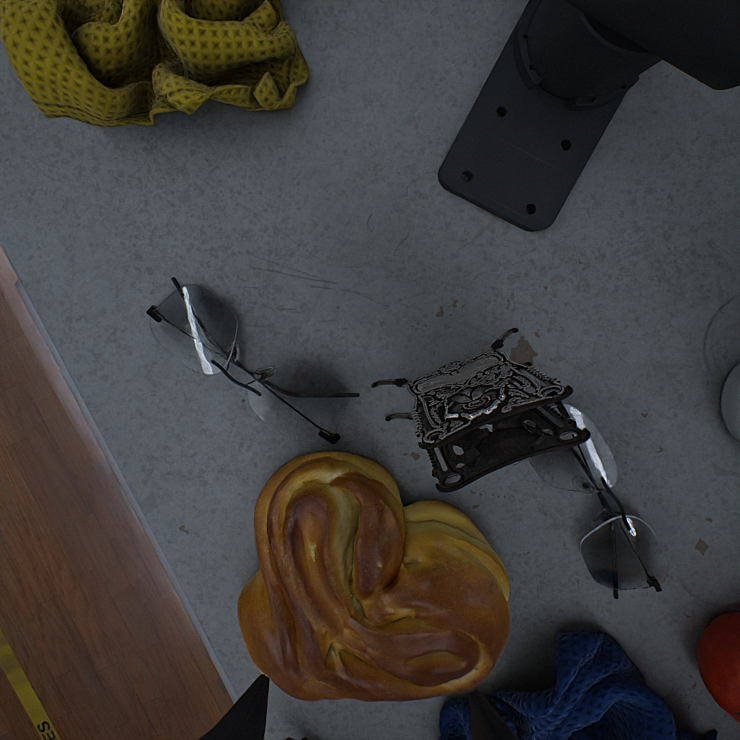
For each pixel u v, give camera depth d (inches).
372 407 10.50
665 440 10.30
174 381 10.64
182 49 8.60
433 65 9.99
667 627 10.56
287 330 10.47
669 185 9.96
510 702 10.06
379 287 10.33
